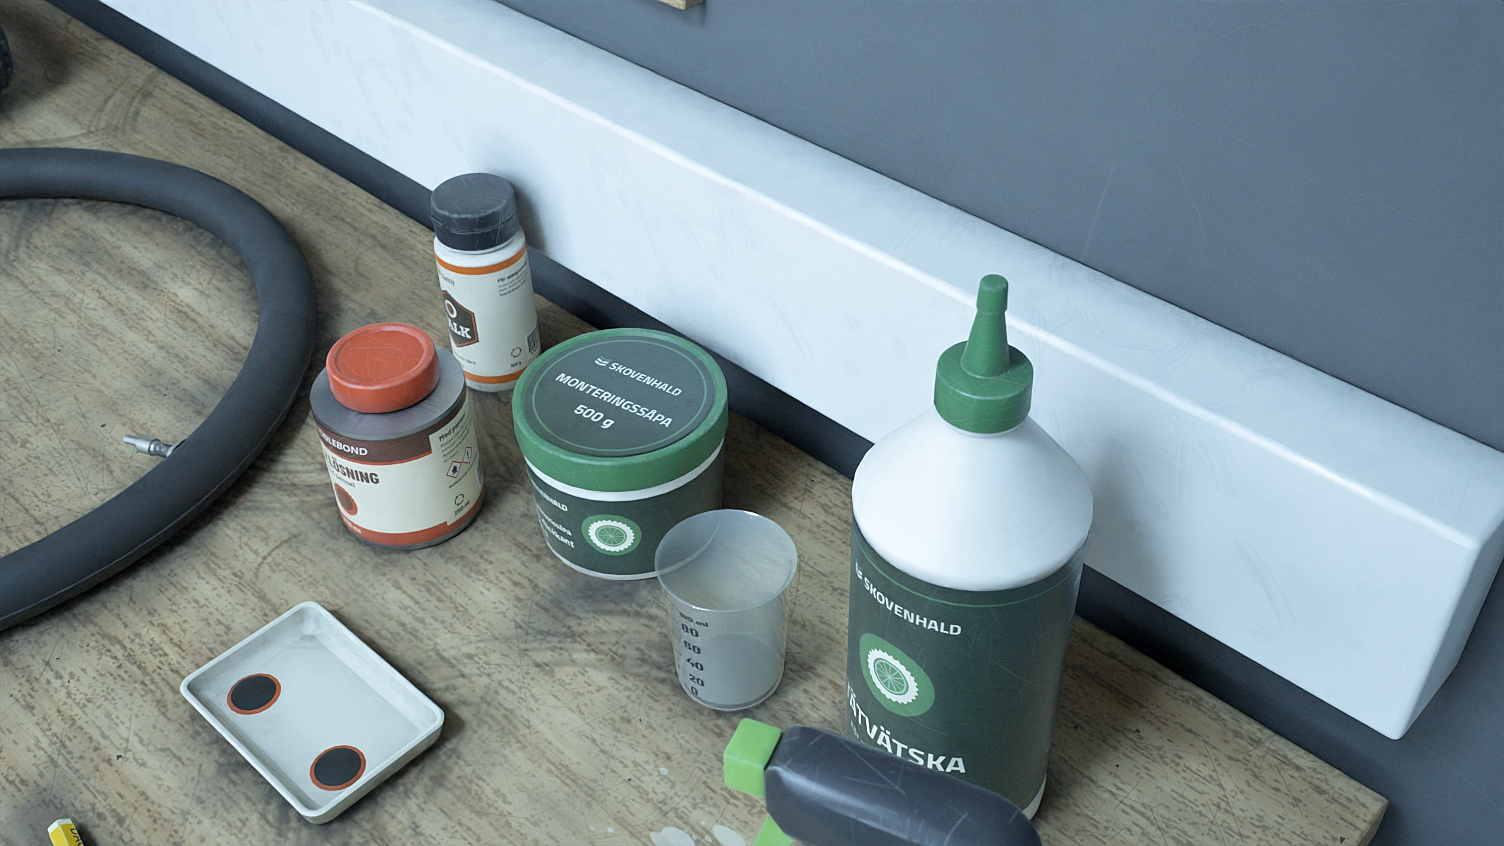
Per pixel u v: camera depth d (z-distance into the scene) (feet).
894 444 1.800
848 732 2.080
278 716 2.276
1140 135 1.958
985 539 1.710
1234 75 1.820
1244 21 1.776
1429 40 1.634
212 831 2.140
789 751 1.328
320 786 2.177
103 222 3.355
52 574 2.411
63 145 3.617
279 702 2.297
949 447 1.718
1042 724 1.954
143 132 3.656
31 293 3.153
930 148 2.231
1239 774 2.174
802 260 2.278
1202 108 1.874
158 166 3.322
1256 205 1.888
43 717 2.302
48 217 3.376
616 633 2.404
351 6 2.843
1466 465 1.792
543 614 2.439
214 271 3.200
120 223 3.350
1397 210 1.758
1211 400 1.893
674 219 2.456
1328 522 1.823
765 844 1.407
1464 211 1.702
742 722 1.367
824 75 2.311
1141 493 2.020
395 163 3.027
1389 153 1.731
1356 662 1.902
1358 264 1.829
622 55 2.637
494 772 2.206
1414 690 1.861
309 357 2.874
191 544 2.578
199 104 3.756
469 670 2.353
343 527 2.602
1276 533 1.889
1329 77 1.736
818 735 1.342
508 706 2.298
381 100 2.940
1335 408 1.876
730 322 2.489
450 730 2.266
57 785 2.206
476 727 2.269
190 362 2.963
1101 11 1.907
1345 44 1.703
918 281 2.122
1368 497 1.766
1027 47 2.016
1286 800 2.139
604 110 2.487
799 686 2.314
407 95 2.861
